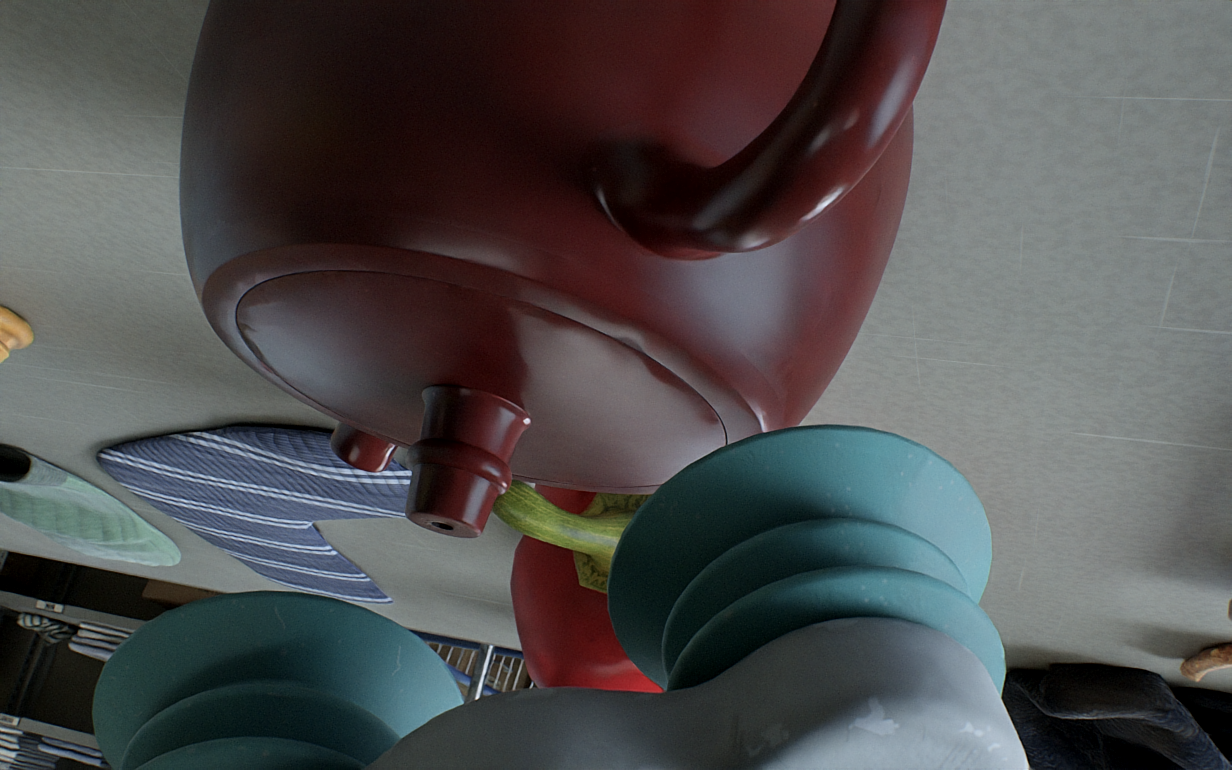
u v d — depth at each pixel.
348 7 0.130
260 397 0.370
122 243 0.285
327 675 0.104
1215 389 0.225
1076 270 0.199
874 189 0.147
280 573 0.621
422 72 0.126
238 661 0.103
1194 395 0.229
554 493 0.302
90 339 0.357
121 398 0.408
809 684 0.083
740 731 0.084
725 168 0.109
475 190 0.126
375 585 0.607
